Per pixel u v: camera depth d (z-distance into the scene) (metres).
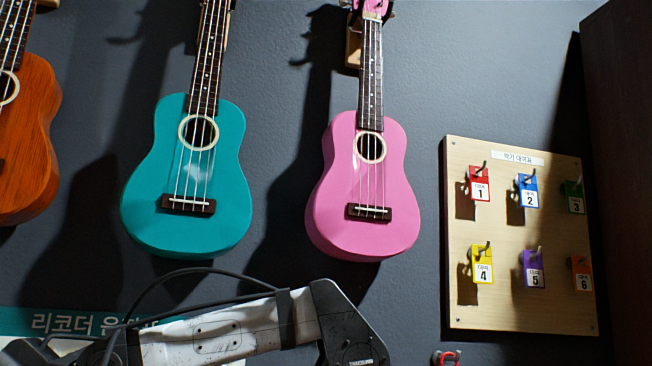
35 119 0.638
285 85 0.855
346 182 0.743
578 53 1.089
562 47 1.079
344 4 0.872
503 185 0.915
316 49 0.893
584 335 0.882
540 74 1.038
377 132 0.786
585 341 0.897
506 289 0.859
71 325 0.663
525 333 0.865
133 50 0.791
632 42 0.942
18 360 0.477
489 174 0.913
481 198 0.861
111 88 0.765
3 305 0.648
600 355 0.898
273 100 0.841
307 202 0.770
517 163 0.938
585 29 1.067
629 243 0.890
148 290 0.527
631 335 0.861
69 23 0.773
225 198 0.681
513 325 0.844
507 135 0.969
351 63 0.886
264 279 0.756
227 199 0.681
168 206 0.649
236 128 0.718
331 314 0.502
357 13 0.847
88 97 0.751
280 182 0.806
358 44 0.900
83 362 0.470
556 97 1.035
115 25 0.794
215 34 0.750
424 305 0.823
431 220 0.869
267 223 0.781
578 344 0.891
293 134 0.835
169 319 0.700
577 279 0.876
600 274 0.947
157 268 0.715
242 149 0.801
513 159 0.937
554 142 1.000
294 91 0.857
